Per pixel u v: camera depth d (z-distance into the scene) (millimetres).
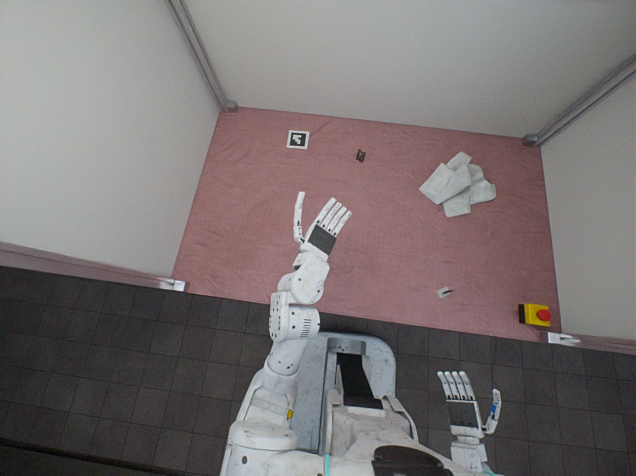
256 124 1176
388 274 982
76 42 534
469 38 784
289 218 1048
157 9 741
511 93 943
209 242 1023
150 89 758
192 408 1575
